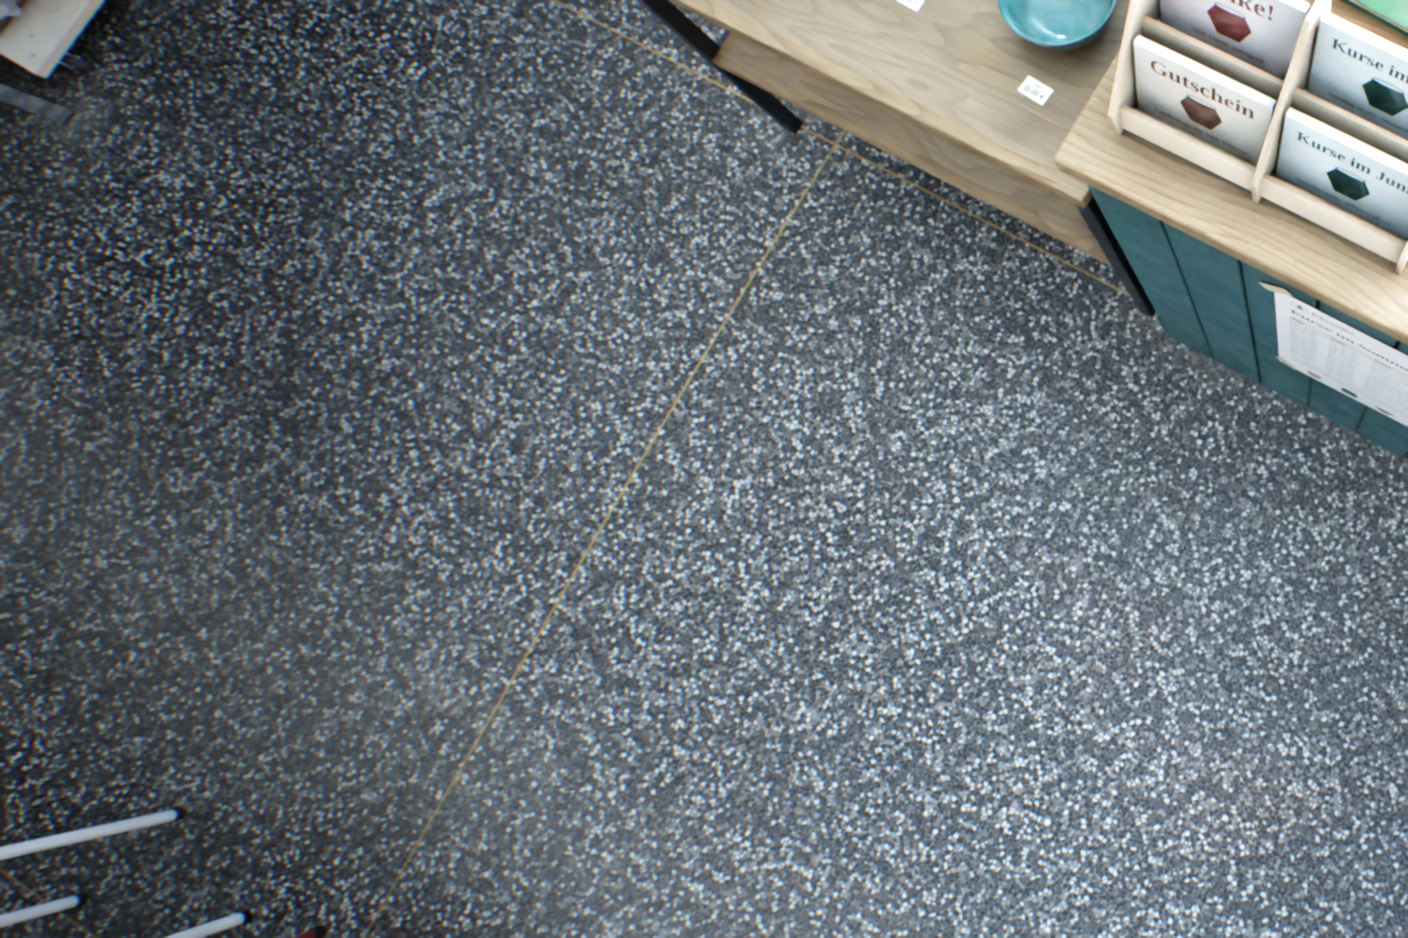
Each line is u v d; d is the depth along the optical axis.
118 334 1.935
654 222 1.986
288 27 2.051
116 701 1.816
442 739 1.816
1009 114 1.268
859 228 1.989
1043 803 1.816
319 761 1.805
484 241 1.976
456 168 2.001
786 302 1.962
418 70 2.037
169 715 1.813
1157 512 1.905
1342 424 1.882
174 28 2.049
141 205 1.982
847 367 1.943
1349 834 1.815
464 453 1.905
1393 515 1.910
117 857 1.768
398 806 1.794
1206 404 1.939
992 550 1.890
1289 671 1.861
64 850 1.768
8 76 2.027
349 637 1.844
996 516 1.900
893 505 1.901
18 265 1.957
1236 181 1.020
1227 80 0.935
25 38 1.946
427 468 1.899
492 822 1.793
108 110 2.016
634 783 1.809
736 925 1.771
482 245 1.975
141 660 1.829
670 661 1.847
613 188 1.997
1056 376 1.945
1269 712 1.848
